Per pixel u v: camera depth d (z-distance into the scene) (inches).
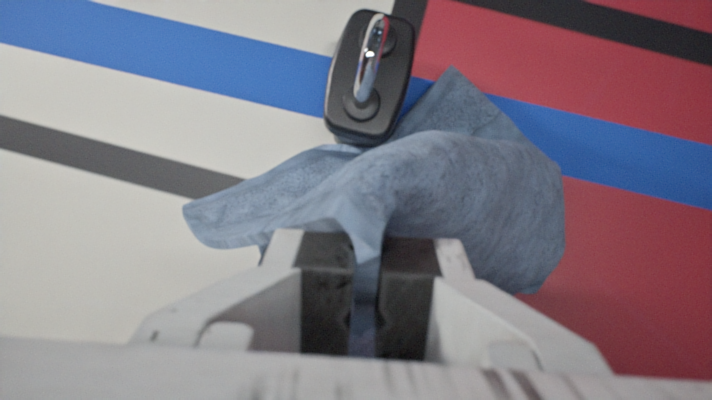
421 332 3.24
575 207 12.12
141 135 12.23
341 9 12.36
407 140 5.35
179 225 12.12
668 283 12.02
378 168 3.95
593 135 12.19
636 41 12.30
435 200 4.78
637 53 12.29
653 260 12.05
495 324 2.65
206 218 10.33
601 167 12.15
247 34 12.34
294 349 3.24
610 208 12.11
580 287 12.03
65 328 12.02
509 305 2.78
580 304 12.01
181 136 12.22
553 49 12.30
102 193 12.17
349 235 3.36
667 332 11.97
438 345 3.13
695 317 11.98
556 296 12.02
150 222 12.13
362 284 3.41
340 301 3.18
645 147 12.17
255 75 12.28
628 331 11.97
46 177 12.19
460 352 2.94
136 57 12.31
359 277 3.33
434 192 4.62
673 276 12.03
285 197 10.99
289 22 12.35
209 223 10.07
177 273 12.07
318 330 3.26
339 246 3.41
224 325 2.43
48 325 12.02
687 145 12.17
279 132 12.22
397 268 3.17
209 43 12.32
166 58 12.31
